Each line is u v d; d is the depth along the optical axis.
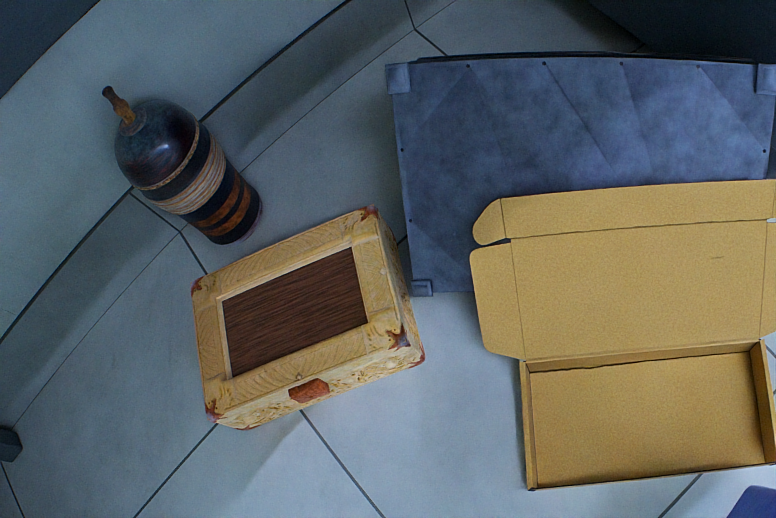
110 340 0.586
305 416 0.569
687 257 0.499
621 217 0.475
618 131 0.454
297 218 0.619
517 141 0.457
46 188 0.435
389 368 0.561
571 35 0.677
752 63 0.442
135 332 0.588
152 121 0.431
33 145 0.396
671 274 0.506
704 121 0.449
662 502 0.555
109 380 0.575
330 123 0.648
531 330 0.524
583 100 0.440
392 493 0.554
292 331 0.524
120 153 0.430
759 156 0.463
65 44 0.362
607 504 0.554
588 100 0.440
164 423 0.565
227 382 0.499
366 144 0.640
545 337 0.529
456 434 0.567
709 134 0.454
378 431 0.567
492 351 0.532
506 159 0.465
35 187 0.424
